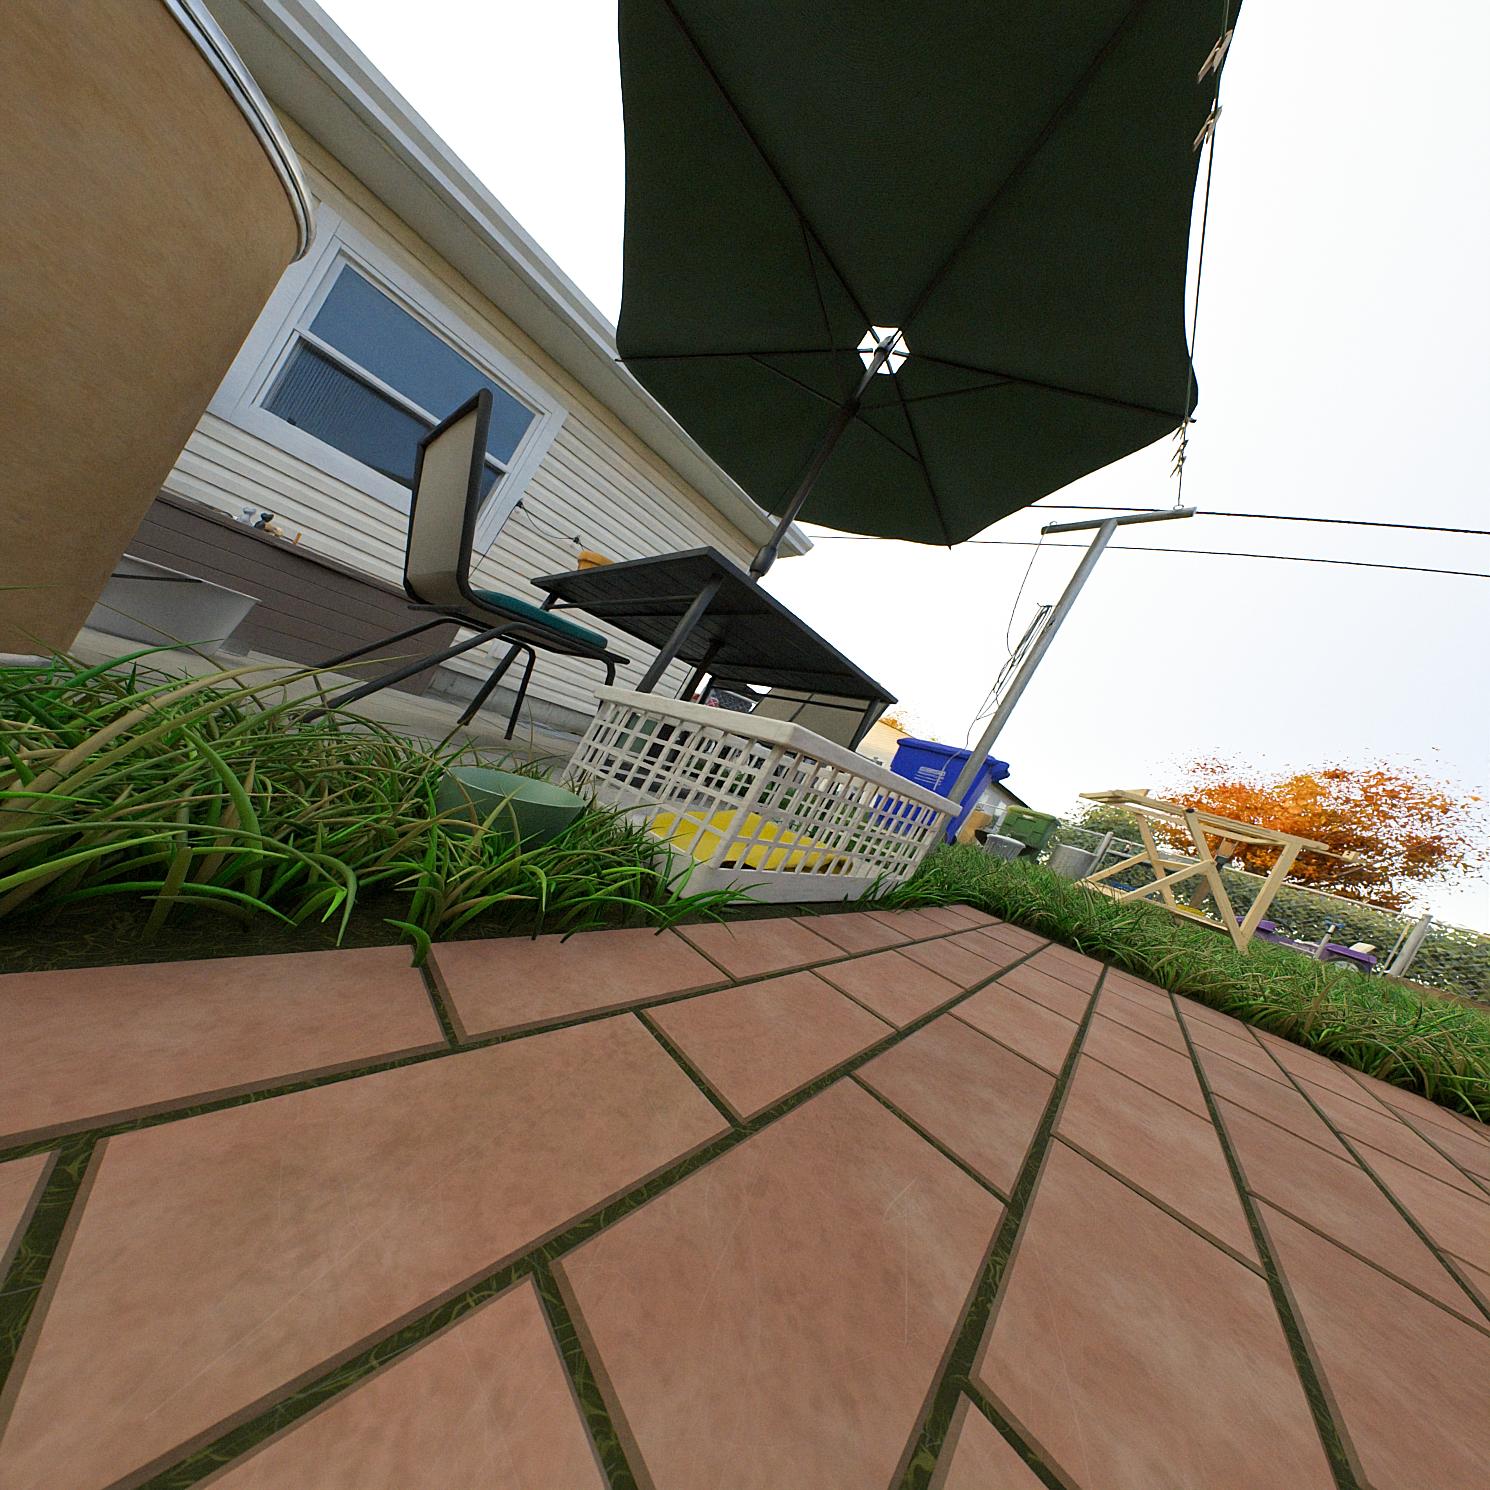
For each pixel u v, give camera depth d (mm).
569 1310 129
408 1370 107
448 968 257
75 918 211
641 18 953
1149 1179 271
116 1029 164
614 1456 106
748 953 414
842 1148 219
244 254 572
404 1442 97
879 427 1888
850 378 1741
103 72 421
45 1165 123
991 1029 420
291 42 1565
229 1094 156
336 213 1932
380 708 1306
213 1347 102
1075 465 1648
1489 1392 199
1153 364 1273
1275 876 2009
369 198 1977
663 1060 240
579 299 2258
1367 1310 223
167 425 597
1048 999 571
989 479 1862
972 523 2135
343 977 225
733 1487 106
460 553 889
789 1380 128
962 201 1118
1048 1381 148
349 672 2044
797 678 1774
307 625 1903
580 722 3546
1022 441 1663
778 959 422
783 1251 162
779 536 1597
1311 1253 252
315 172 1870
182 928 226
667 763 897
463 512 893
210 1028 176
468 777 482
